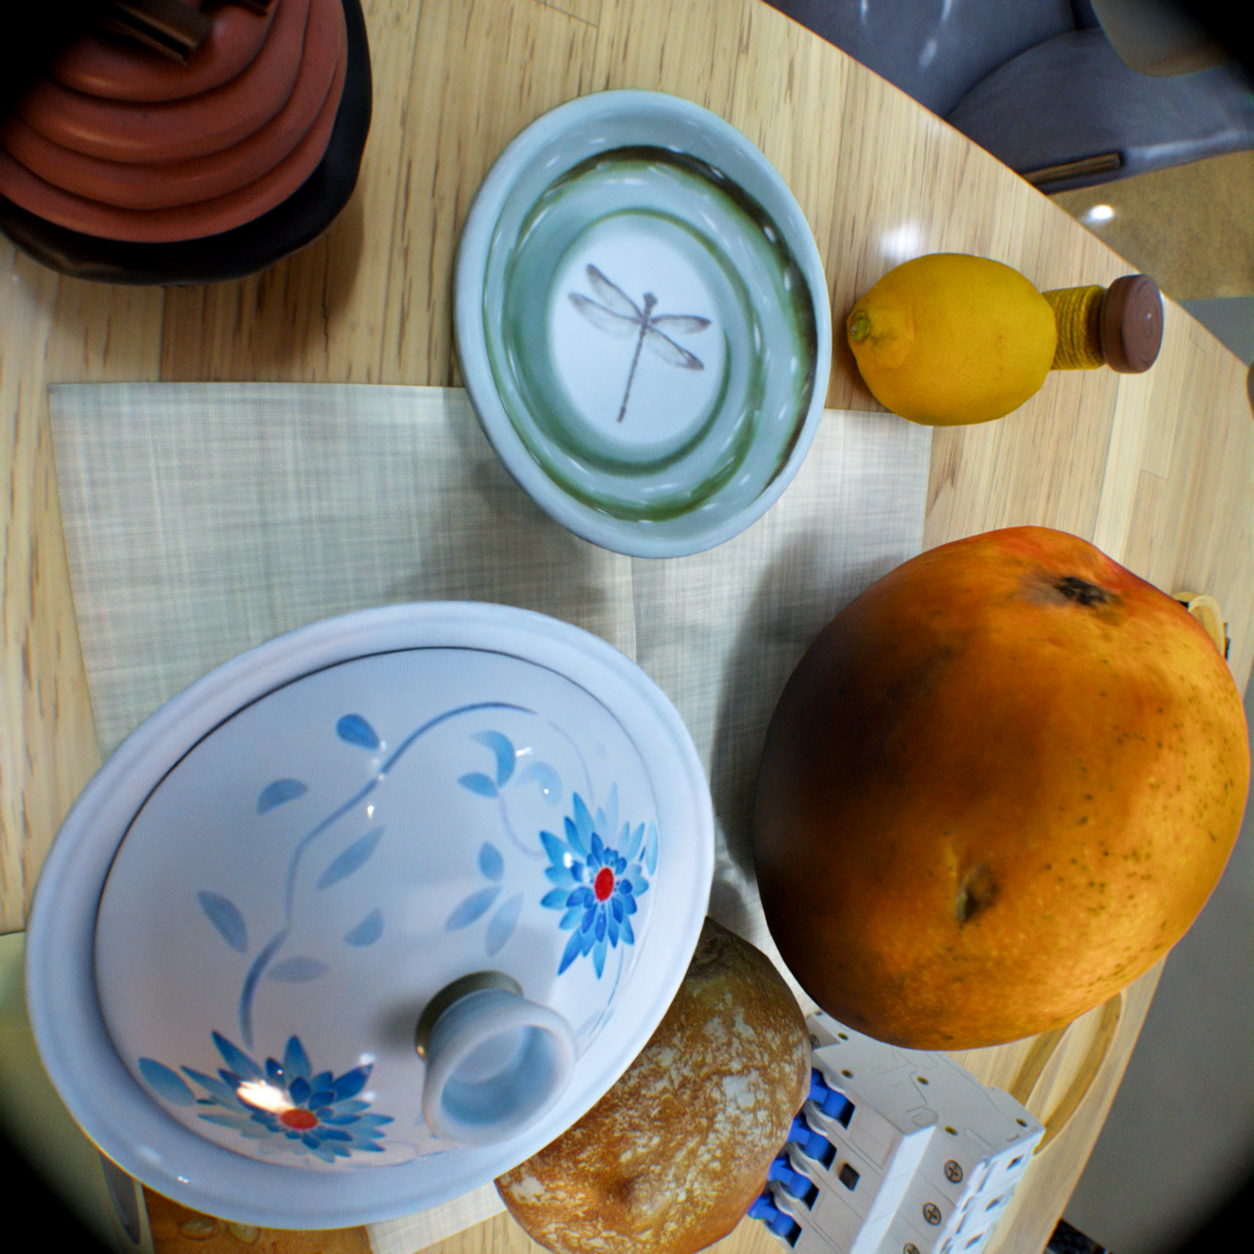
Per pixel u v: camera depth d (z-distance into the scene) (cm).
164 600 12.8
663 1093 15.9
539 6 14.1
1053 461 28.8
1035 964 13.9
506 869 8.7
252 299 12.5
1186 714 13.6
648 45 15.6
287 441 13.4
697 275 16.7
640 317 16.1
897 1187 21.6
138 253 8.6
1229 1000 151.5
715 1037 17.1
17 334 10.6
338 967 7.7
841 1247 21.7
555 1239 16.3
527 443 14.4
